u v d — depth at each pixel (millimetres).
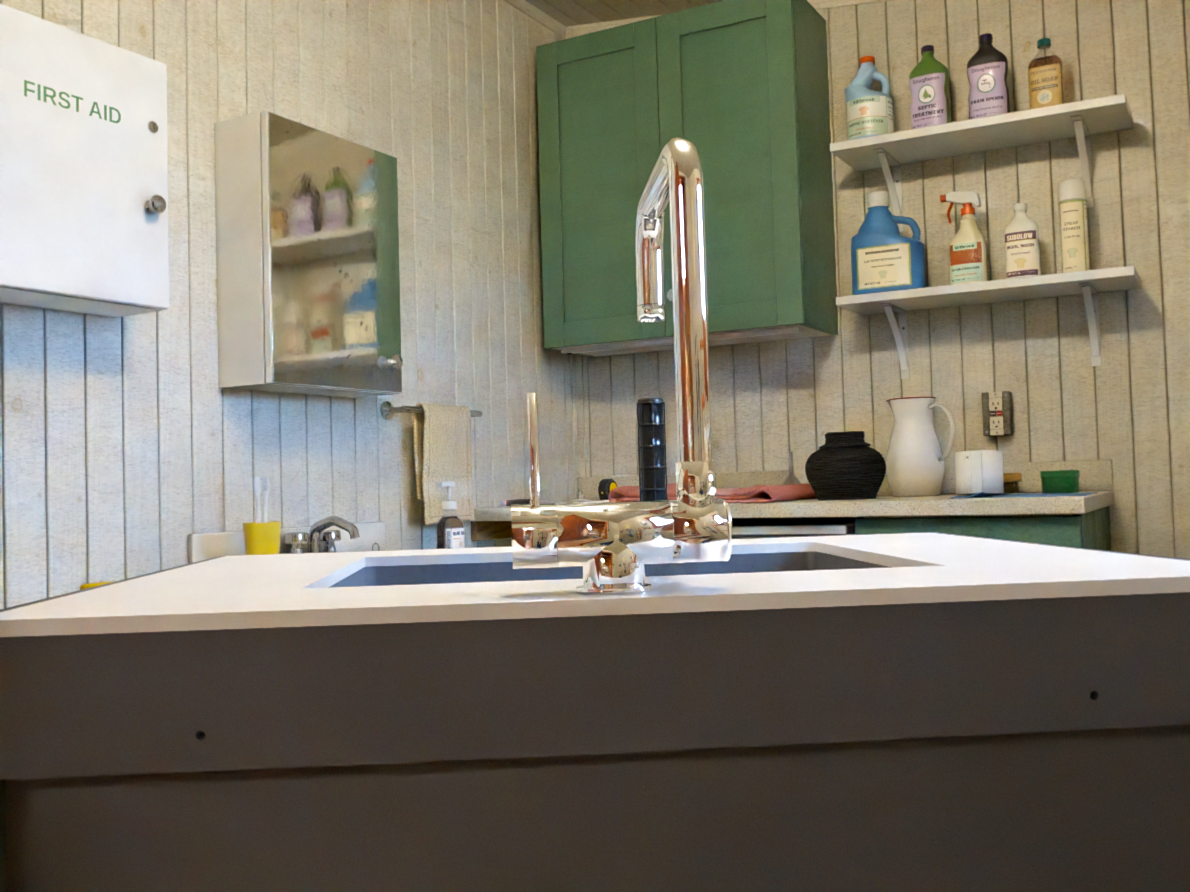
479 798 773
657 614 771
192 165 2378
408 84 3022
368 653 756
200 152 2398
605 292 3329
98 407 2157
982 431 3093
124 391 2211
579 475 3693
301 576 1050
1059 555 1031
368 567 1326
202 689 747
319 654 754
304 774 766
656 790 782
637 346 3327
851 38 3287
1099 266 2956
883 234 3054
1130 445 2914
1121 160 2936
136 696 744
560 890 775
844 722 777
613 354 3630
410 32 3043
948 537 1374
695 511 808
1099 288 2886
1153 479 2887
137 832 756
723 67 3161
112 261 2017
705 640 773
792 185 3049
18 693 739
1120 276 2713
